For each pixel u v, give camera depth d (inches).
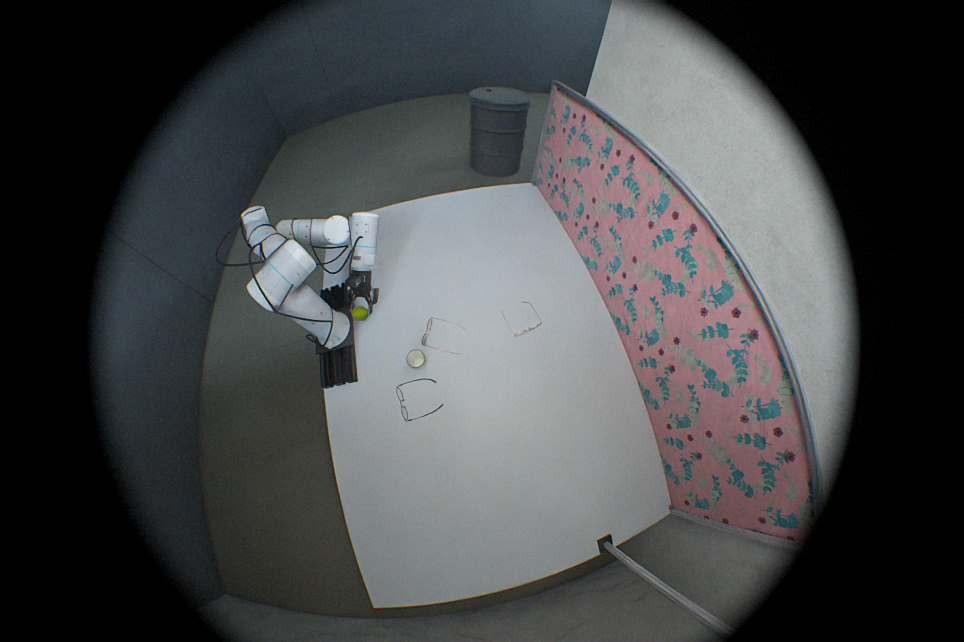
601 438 31.77
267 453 54.55
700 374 21.91
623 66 16.97
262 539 44.76
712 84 9.29
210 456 51.94
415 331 37.44
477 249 43.07
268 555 43.09
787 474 10.07
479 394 34.19
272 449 55.11
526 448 31.57
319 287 73.77
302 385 62.17
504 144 78.30
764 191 10.18
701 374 21.76
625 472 29.82
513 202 48.01
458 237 44.12
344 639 29.88
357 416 32.82
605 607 30.78
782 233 9.91
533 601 40.60
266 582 39.33
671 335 25.86
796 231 8.55
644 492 28.50
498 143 77.85
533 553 26.24
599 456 30.87
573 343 36.86
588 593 37.29
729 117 9.84
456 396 34.07
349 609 39.82
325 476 53.68
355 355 35.93
